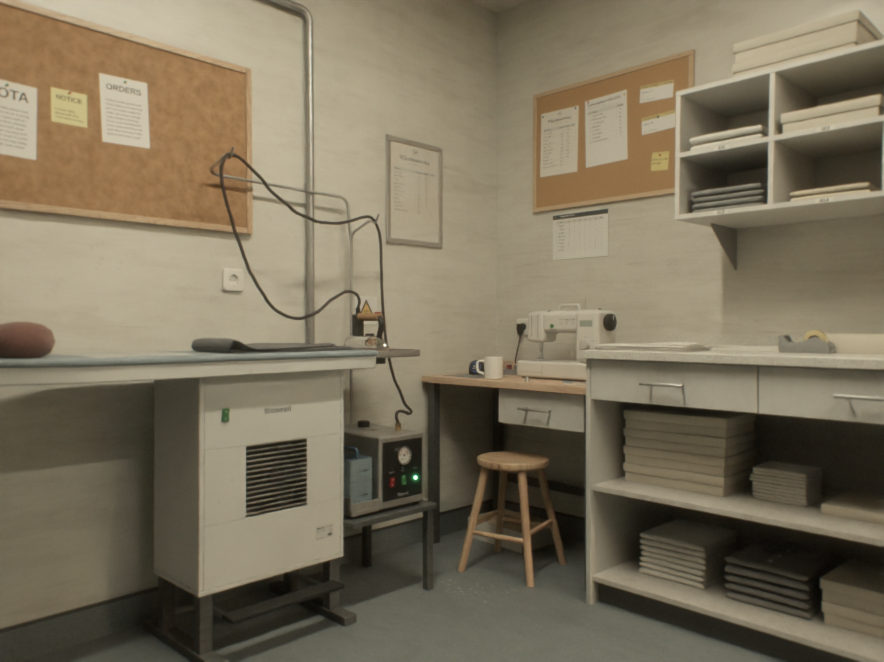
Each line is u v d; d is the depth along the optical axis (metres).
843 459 2.557
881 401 1.947
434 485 3.286
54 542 2.237
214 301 2.595
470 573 2.902
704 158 2.584
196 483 2.123
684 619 2.392
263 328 2.736
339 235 2.983
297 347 2.387
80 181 2.263
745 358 2.163
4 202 2.113
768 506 2.300
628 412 2.646
